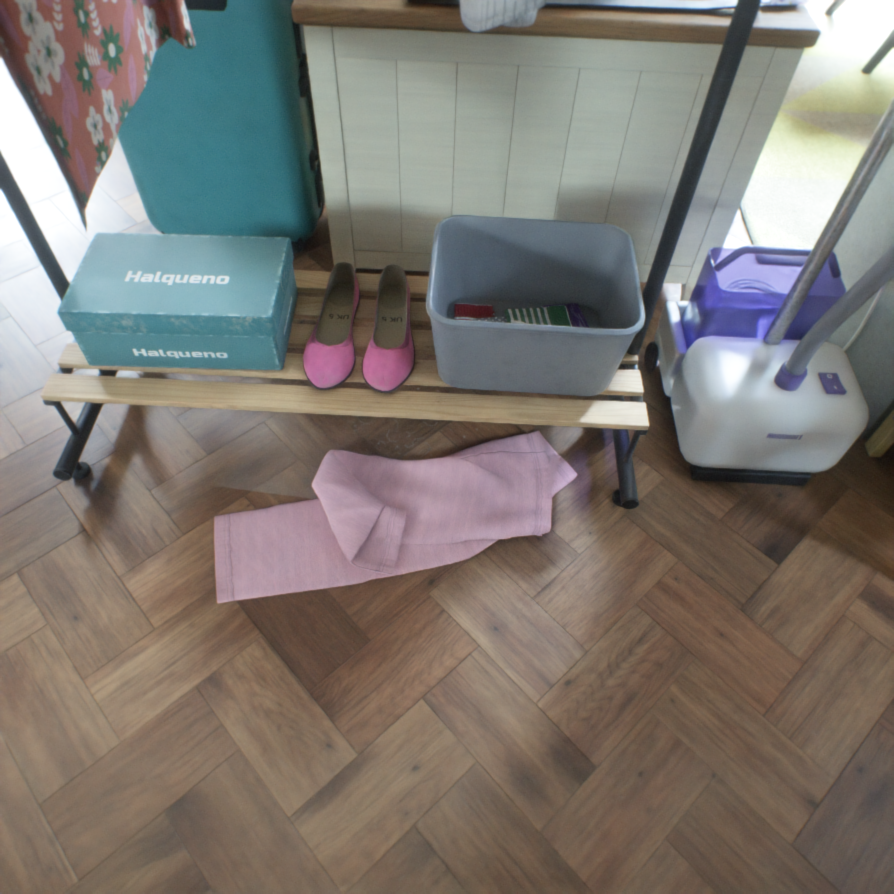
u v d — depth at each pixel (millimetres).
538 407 1105
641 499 1211
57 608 1066
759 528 1182
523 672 1026
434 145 1226
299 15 1062
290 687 1004
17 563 1109
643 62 1099
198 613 1067
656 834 905
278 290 1079
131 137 1346
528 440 1261
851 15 2399
